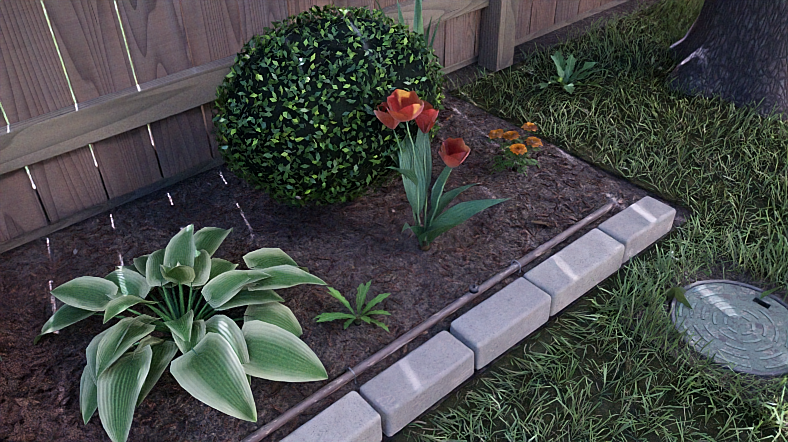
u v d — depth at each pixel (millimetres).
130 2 1538
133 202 1783
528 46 2555
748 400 1248
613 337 1331
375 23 1403
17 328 1307
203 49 1708
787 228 1658
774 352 1347
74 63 1519
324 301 1385
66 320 1266
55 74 1503
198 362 1077
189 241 1281
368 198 1661
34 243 1550
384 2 2025
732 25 2108
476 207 1382
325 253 1494
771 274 1494
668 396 1264
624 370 1314
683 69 2258
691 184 1813
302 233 1554
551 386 1285
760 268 1508
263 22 1785
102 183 1713
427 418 1231
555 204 1662
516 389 1241
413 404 1199
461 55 2357
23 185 1569
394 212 1611
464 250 1517
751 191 1784
